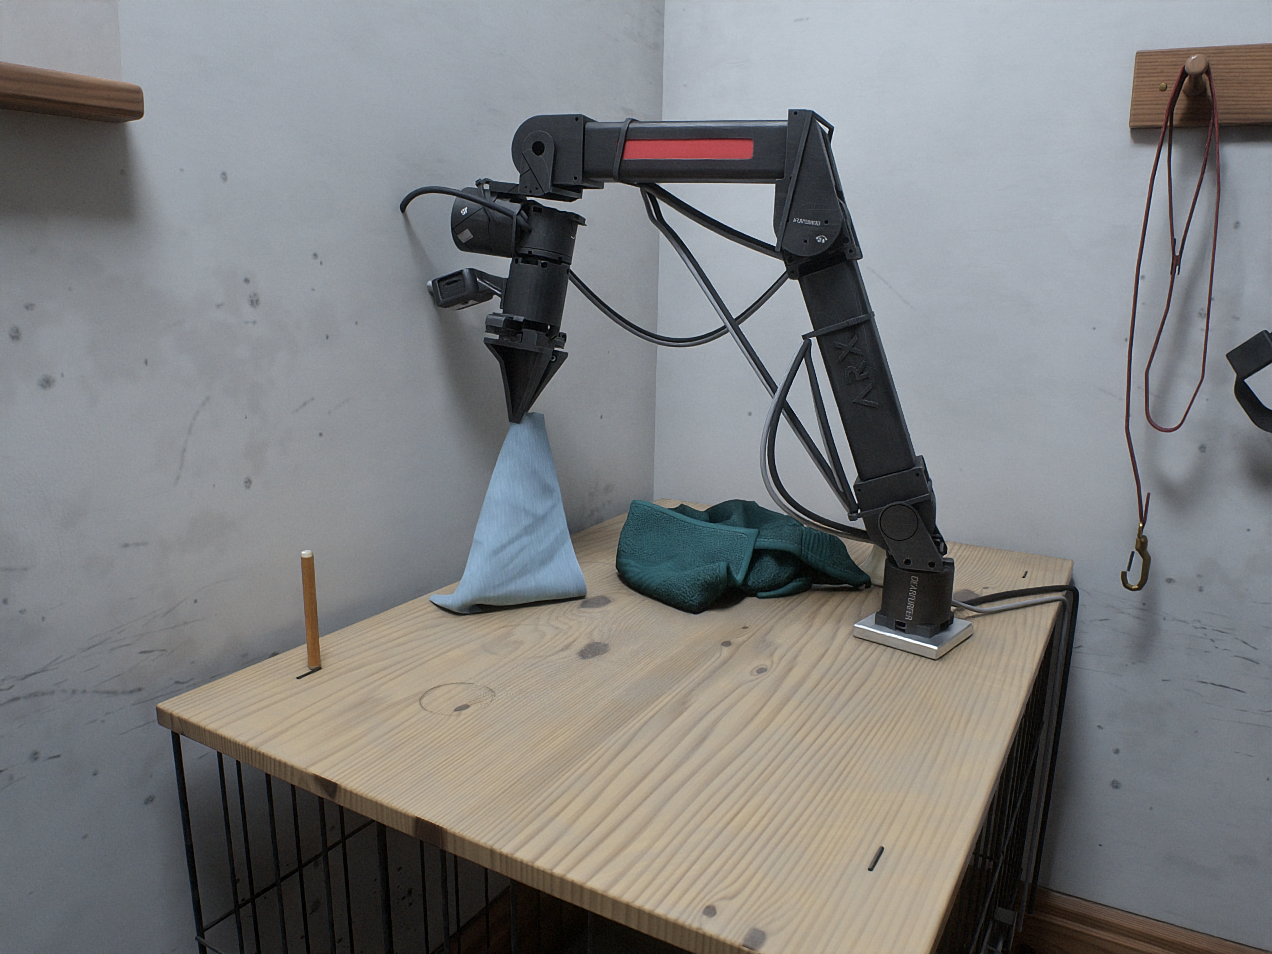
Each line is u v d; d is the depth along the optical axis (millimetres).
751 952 439
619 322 977
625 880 489
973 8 1037
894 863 506
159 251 657
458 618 861
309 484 807
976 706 698
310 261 777
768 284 1223
